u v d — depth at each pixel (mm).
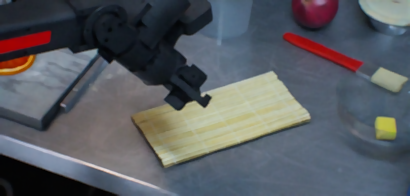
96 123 1553
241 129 1542
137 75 1346
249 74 1660
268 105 1591
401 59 1711
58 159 1502
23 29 1169
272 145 1535
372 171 1502
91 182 1502
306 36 1746
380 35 1759
